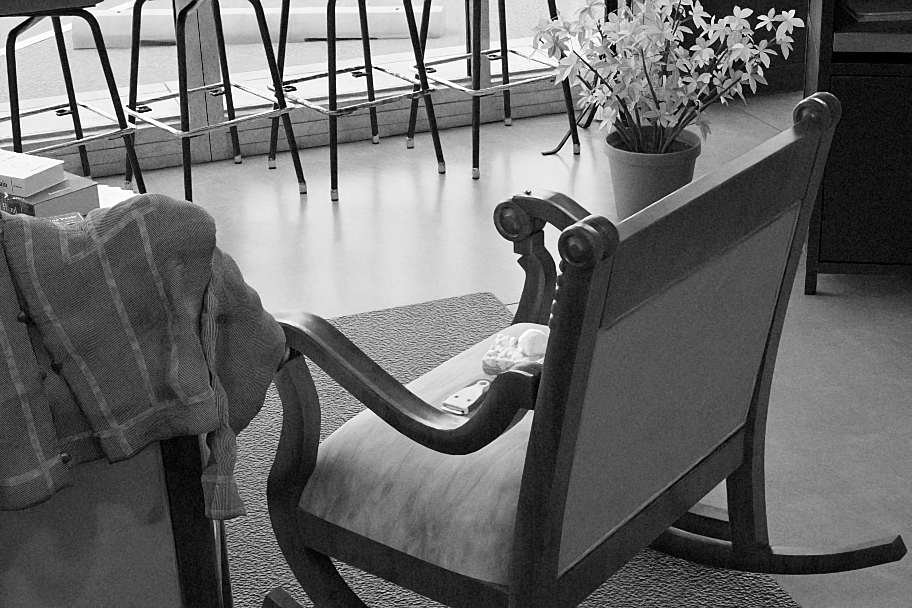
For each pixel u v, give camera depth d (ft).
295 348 7.594
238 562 9.551
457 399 8.147
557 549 7.162
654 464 7.860
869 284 13.262
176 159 16.782
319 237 14.699
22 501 6.034
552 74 17.942
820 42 12.228
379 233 14.744
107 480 6.509
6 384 5.889
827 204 12.763
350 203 15.535
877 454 10.591
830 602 9.026
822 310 12.801
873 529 9.728
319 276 13.818
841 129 12.490
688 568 9.332
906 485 10.202
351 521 7.857
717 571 9.292
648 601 9.033
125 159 16.574
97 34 14.660
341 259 14.171
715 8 17.894
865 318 12.629
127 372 5.998
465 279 13.647
